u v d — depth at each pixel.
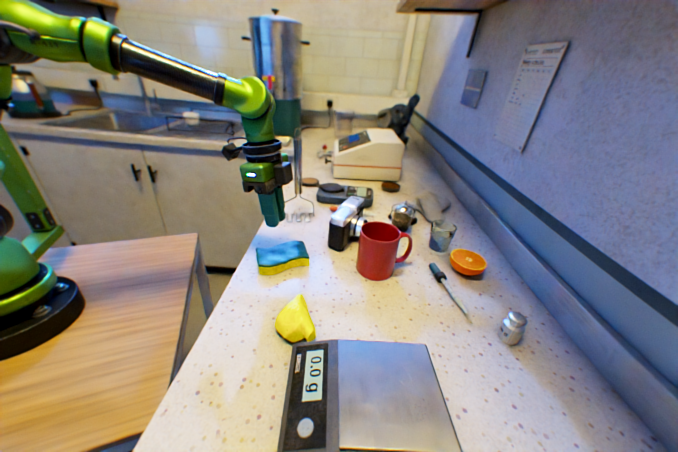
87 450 0.410
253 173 0.480
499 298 0.558
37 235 0.679
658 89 0.409
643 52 0.435
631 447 0.360
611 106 0.470
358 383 0.360
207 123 1.707
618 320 0.431
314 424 0.326
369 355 0.394
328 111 1.861
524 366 0.436
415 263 0.639
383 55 1.694
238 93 0.445
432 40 1.515
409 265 0.631
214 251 1.744
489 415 0.373
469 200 0.880
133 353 0.528
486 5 0.859
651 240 0.397
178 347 0.553
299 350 0.411
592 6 0.531
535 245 0.603
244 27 1.669
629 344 0.413
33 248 0.638
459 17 1.160
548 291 0.539
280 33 1.296
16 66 1.815
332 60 1.720
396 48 1.675
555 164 0.569
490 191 0.794
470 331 0.484
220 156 1.442
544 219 0.584
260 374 0.399
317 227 0.752
